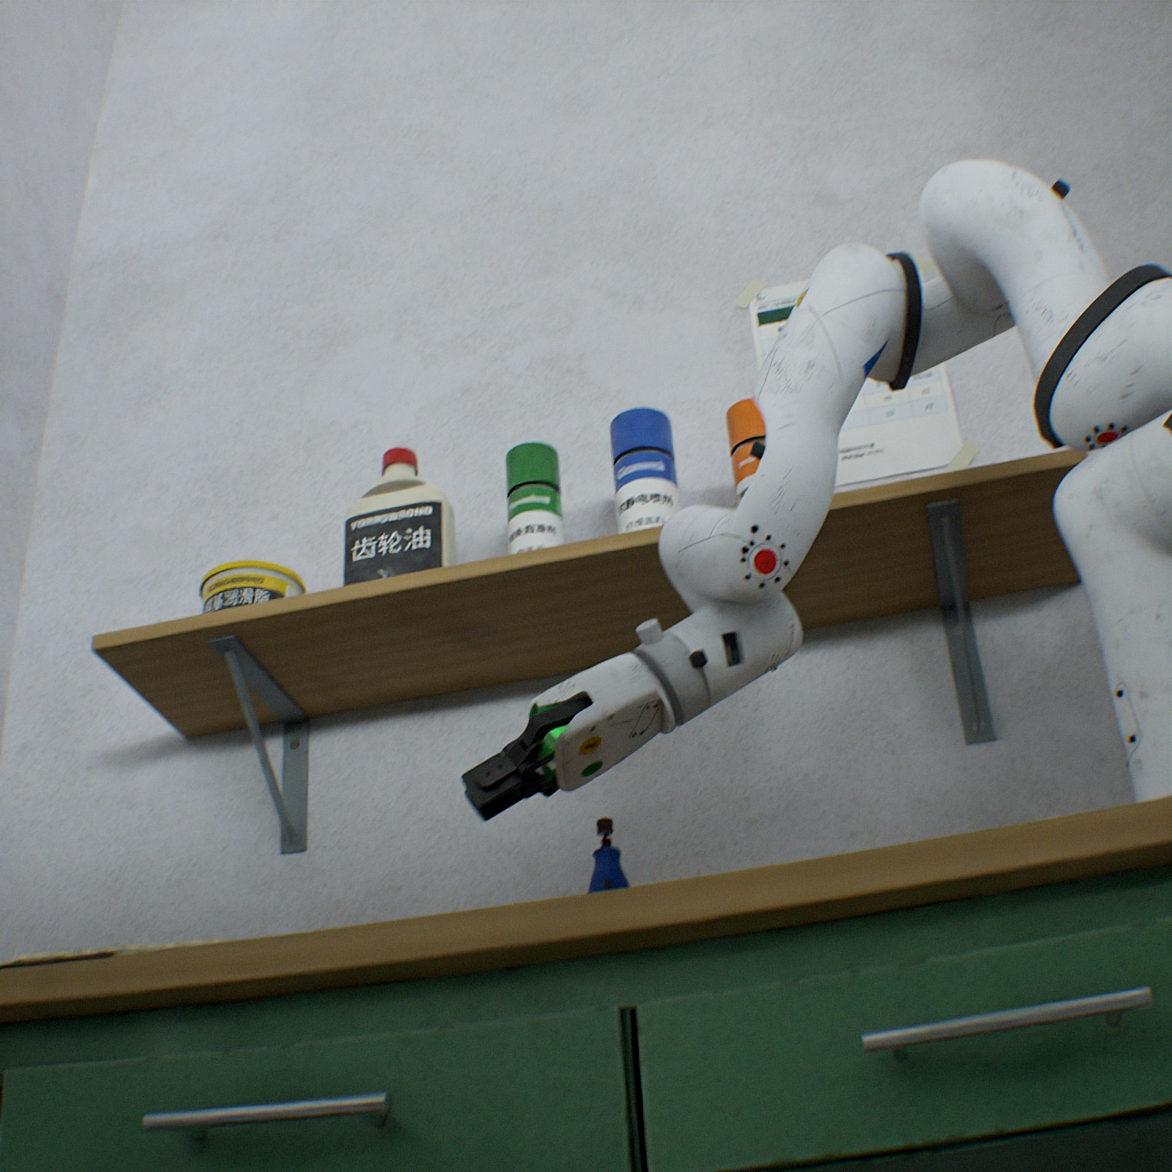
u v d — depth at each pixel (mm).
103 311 2206
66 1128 1057
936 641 1639
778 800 1599
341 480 1941
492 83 2231
